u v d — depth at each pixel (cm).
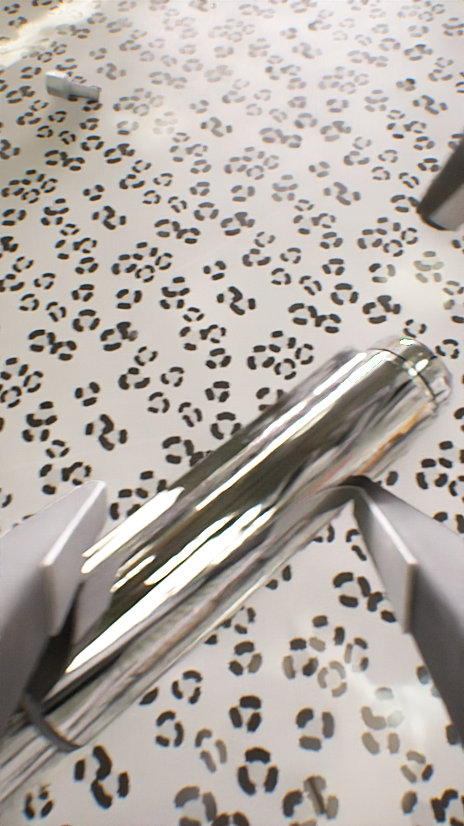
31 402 39.0
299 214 45.5
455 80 51.8
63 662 10.7
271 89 52.7
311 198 46.2
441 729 29.0
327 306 41.3
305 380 14.5
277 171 47.8
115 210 46.8
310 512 12.6
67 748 10.7
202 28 57.6
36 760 10.4
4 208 47.6
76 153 50.1
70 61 56.3
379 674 30.3
